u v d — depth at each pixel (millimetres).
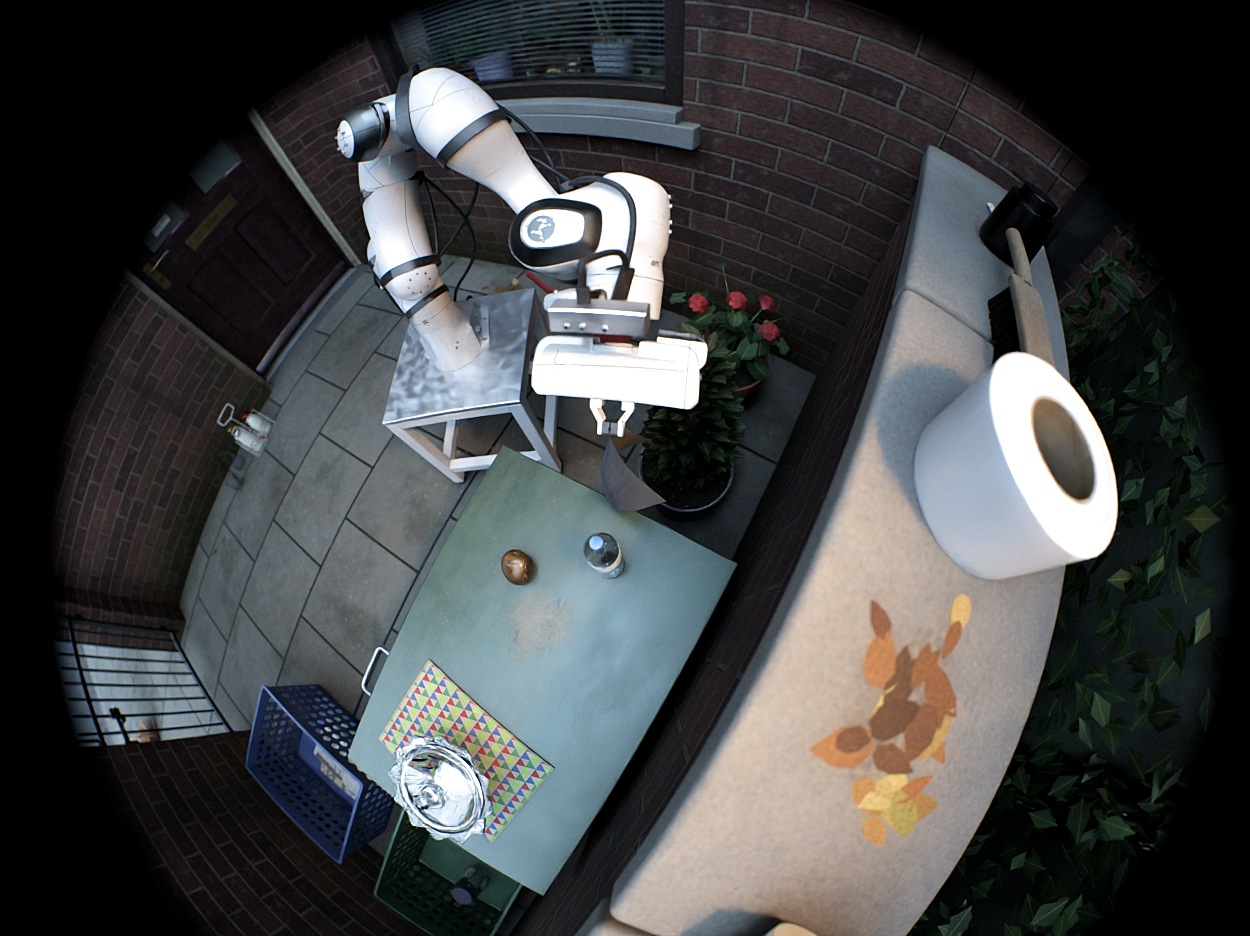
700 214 967
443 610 709
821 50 336
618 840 507
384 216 469
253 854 680
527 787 643
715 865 241
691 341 439
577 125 729
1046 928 154
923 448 276
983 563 245
